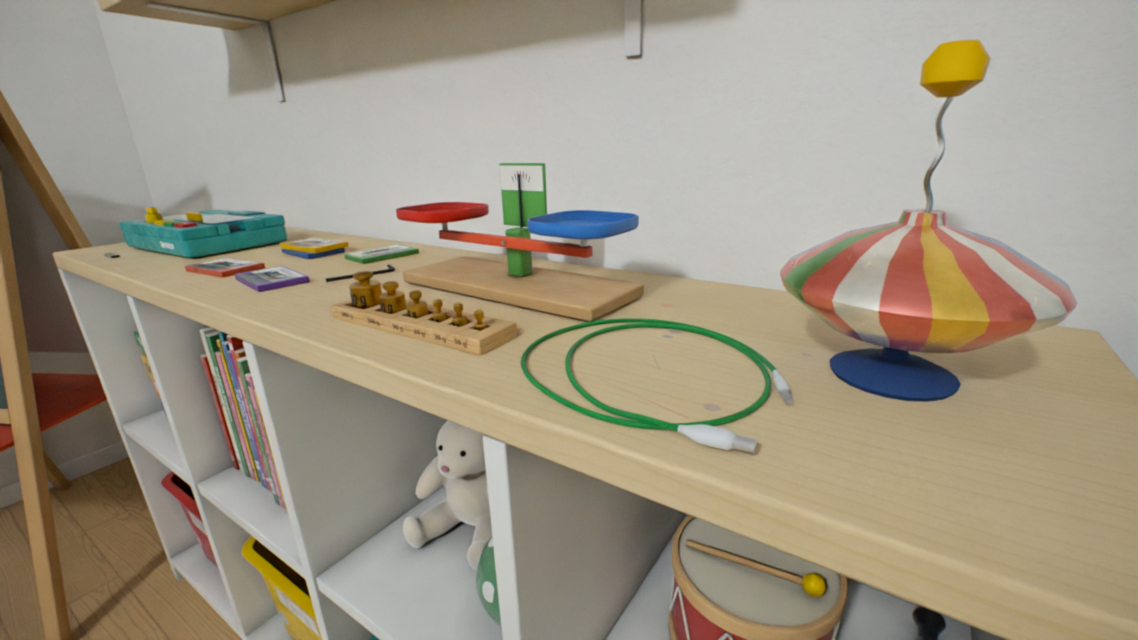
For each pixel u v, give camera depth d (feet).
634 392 1.193
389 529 2.473
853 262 1.062
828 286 1.051
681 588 1.708
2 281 3.069
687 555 1.803
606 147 2.248
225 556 3.055
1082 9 1.348
